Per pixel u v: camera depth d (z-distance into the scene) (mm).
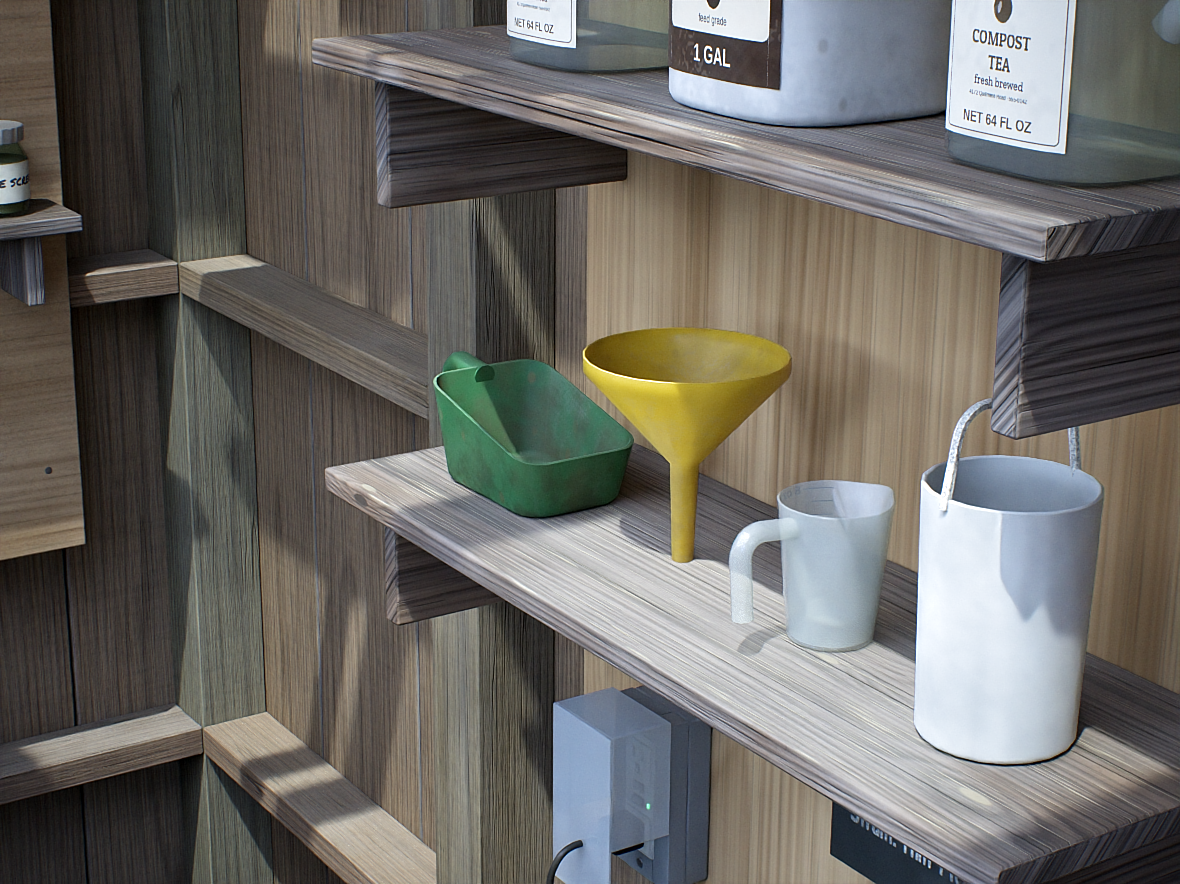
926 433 1449
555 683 2145
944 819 1139
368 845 2446
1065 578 1166
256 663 2756
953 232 1039
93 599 2705
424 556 1685
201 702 2728
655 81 1393
